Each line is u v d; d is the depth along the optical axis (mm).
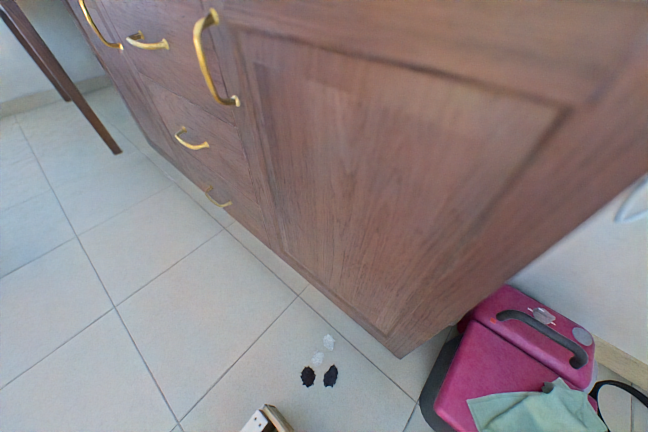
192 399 647
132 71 778
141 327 773
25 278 888
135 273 902
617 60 137
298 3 252
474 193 248
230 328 770
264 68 347
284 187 521
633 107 143
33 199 1172
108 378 679
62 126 1653
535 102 178
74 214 1103
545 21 147
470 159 227
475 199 251
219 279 884
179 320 787
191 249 972
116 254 958
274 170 507
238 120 485
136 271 907
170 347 733
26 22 950
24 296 841
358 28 226
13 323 779
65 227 1052
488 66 179
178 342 743
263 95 385
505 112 193
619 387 648
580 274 602
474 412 476
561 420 446
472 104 205
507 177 220
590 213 187
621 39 132
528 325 584
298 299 832
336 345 735
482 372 522
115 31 673
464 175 240
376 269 459
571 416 445
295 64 308
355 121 292
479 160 224
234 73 402
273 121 407
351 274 546
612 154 160
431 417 550
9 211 1118
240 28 342
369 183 337
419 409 630
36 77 1799
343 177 368
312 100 320
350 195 382
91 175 1292
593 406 479
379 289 497
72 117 1740
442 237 309
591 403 482
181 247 979
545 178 194
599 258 554
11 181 1264
